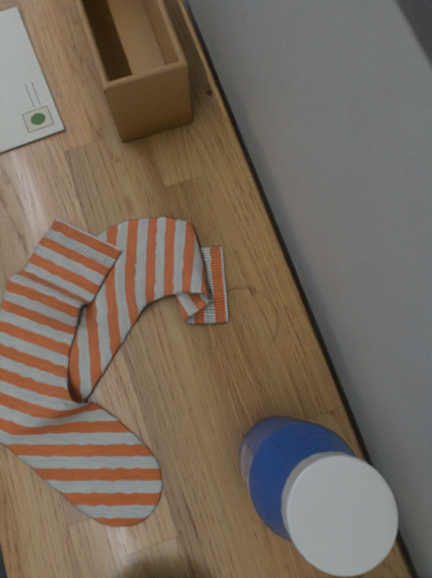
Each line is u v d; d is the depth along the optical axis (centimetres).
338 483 20.1
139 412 40.7
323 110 29.3
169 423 40.5
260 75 39.1
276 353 42.0
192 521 38.6
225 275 43.7
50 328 41.8
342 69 25.3
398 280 26.9
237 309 42.9
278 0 30.5
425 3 17.6
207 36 52.8
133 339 42.2
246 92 44.8
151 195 45.6
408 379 30.0
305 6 27.1
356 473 20.2
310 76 29.6
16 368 41.0
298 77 31.5
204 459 39.8
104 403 40.8
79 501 38.7
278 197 45.9
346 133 27.3
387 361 32.5
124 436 40.0
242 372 41.6
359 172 27.3
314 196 35.9
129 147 46.8
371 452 43.3
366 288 31.9
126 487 39.0
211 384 41.3
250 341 42.2
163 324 42.5
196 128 47.3
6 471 39.5
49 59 49.2
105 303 42.7
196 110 47.8
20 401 40.3
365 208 28.1
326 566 19.3
